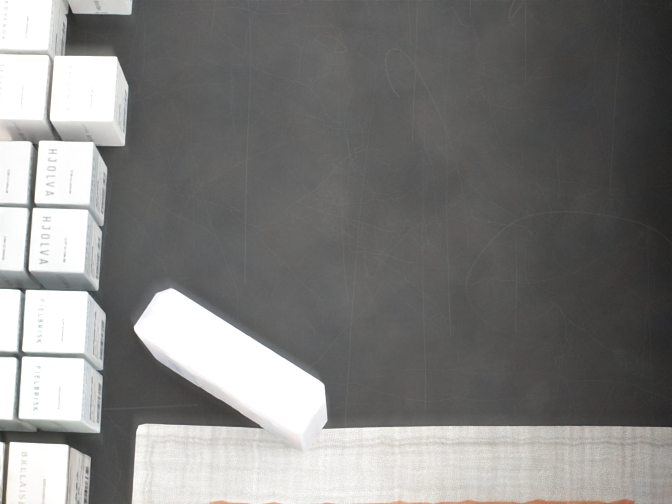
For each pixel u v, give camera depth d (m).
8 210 0.739
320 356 0.774
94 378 0.745
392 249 0.785
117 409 0.769
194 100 0.799
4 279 0.757
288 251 0.784
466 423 0.768
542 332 0.777
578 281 0.782
